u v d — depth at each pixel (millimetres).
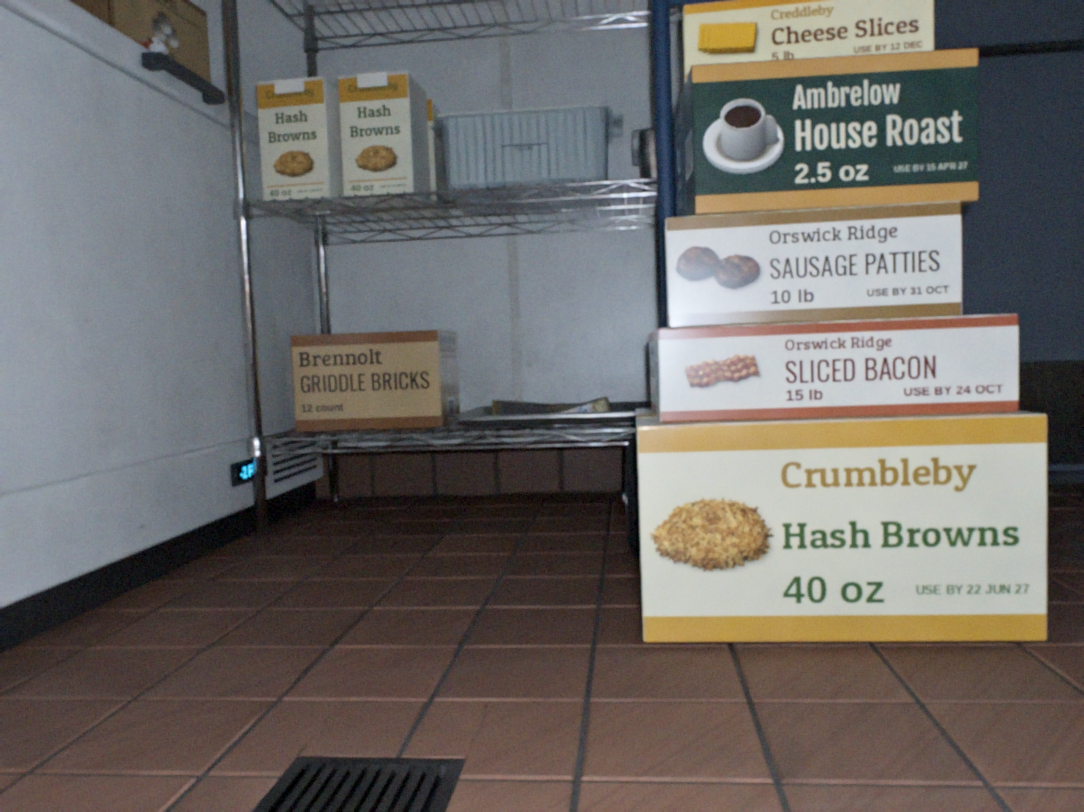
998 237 2086
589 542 1559
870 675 888
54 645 1087
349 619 1150
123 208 1316
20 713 873
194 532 1537
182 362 1475
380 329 2134
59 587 1173
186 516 1472
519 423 1711
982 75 2064
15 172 1085
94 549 1220
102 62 1274
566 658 971
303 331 2026
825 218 992
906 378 978
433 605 1199
